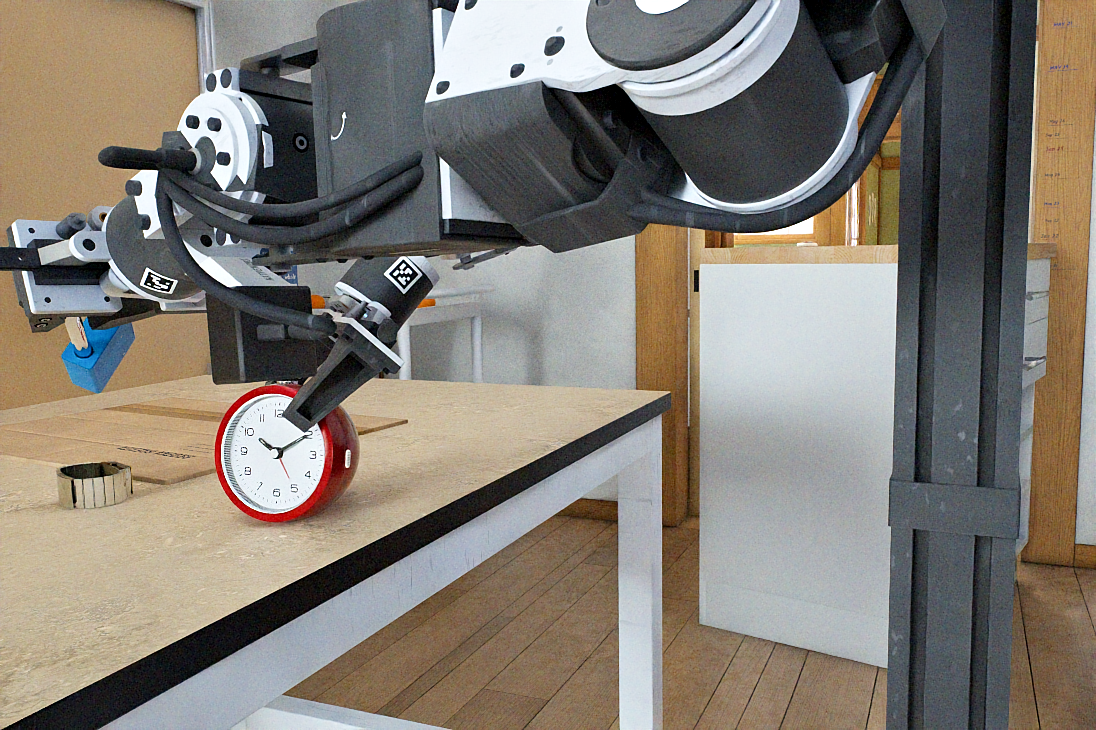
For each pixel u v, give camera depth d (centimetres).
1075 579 267.3
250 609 51.9
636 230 32.7
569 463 93.7
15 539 64.4
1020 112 46.6
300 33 313.0
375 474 81.6
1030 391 258.2
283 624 54.5
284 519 66.3
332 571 58.6
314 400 64.4
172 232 39.4
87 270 46.4
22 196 120.7
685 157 30.2
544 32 29.6
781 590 226.0
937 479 50.1
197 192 38.2
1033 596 255.0
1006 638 49.5
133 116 136.3
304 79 315.6
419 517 68.2
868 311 207.4
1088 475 274.0
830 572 218.5
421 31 33.6
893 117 30.6
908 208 49.2
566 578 274.6
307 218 42.1
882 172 1262.3
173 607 51.5
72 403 123.6
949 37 47.5
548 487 91.6
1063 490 275.8
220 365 42.1
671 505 322.3
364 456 88.8
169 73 142.1
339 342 64.4
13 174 119.4
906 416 50.3
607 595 260.7
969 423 49.1
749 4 25.2
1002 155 48.0
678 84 26.6
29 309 45.0
